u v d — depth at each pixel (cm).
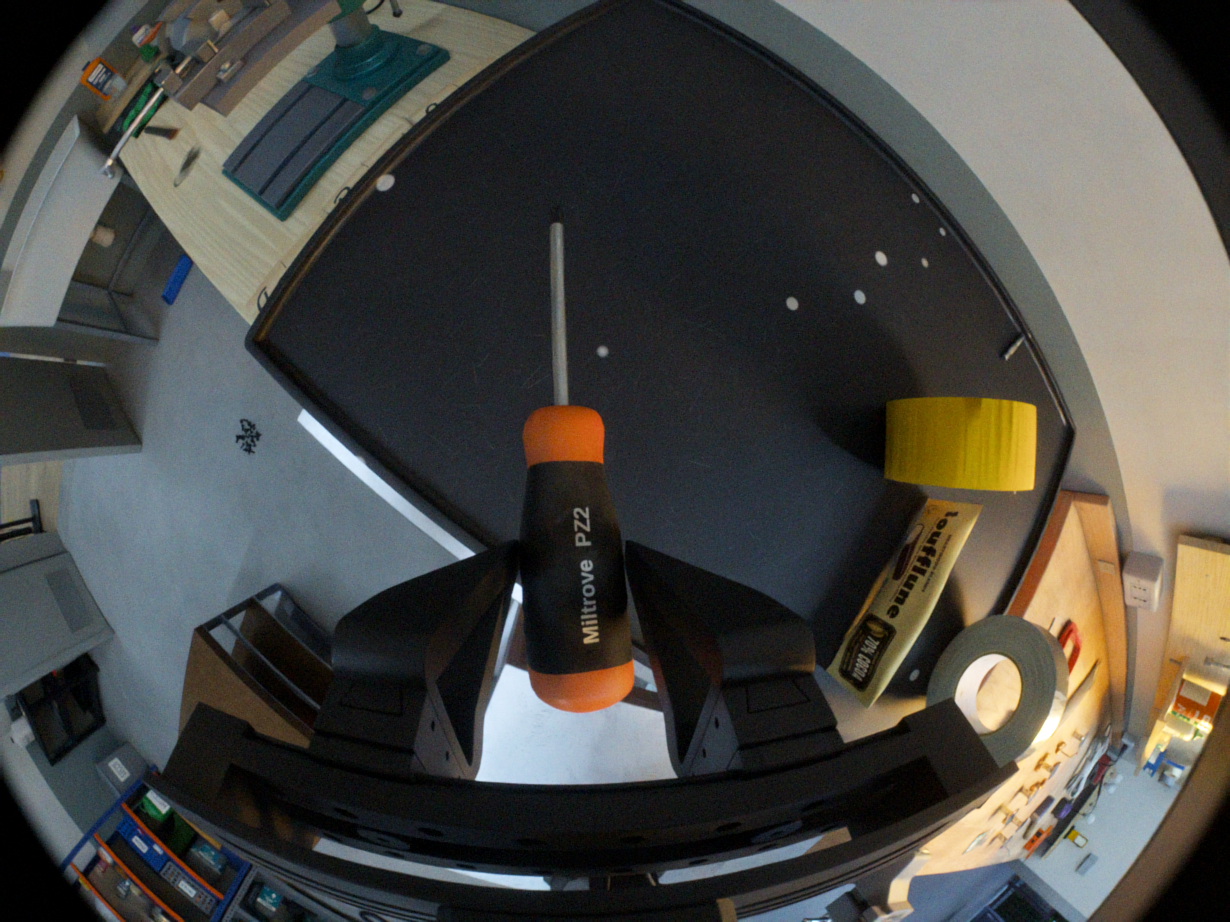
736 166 24.9
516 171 23.2
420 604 7.7
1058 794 57.1
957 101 17.5
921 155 25.2
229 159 28.6
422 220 22.8
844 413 27.0
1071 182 14.2
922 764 5.0
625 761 46.4
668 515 25.9
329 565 112.4
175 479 101.3
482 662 10.0
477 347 23.9
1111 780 62.3
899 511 28.1
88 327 53.9
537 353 24.3
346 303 22.6
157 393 97.3
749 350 25.8
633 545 13.5
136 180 26.3
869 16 15.6
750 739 5.8
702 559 26.4
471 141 22.6
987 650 25.3
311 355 22.5
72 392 62.5
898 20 14.3
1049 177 15.9
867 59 19.9
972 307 28.2
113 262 69.0
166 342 96.4
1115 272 15.7
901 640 22.8
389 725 5.4
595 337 24.7
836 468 27.2
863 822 6.0
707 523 26.3
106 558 94.0
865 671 24.6
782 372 26.2
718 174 24.8
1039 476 30.8
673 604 9.4
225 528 106.1
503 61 21.3
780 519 26.9
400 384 23.4
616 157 23.9
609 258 24.4
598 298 24.5
